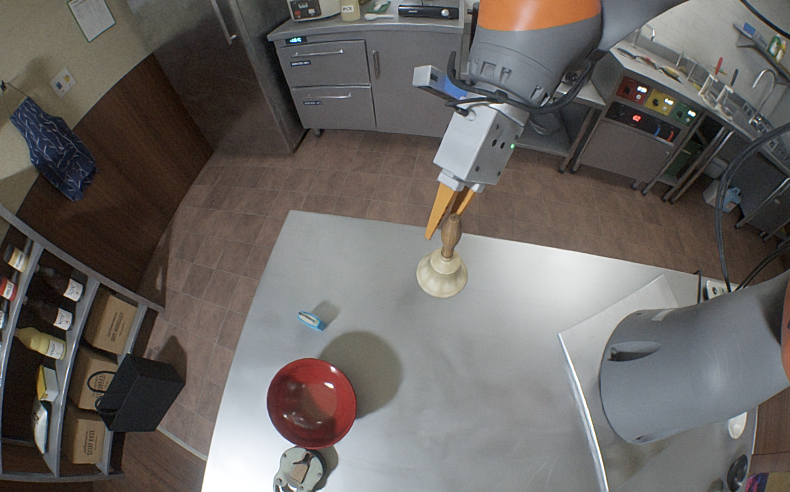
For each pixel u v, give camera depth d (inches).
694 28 27.23
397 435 13.31
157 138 55.79
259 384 15.05
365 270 18.19
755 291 5.34
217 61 45.57
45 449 17.82
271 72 52.97
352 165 68.67
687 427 7.06
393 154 69.43
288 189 66.78
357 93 57.37
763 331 4.26
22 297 19.07
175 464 36.68
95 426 31.15
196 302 54.10
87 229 40.49
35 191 25.77
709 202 54.06
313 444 11.65
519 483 11.12
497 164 11.81
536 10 6.68
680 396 7.35
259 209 64.65
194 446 39.06
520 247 18.06
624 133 45.73
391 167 67.27
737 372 4.80
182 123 62.77
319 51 48.66
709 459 7.66
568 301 15.93
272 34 44.66
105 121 39.03
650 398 9.12
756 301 5.06
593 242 53.45
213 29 38.33
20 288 19.23
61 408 23.16
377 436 13.36
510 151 11.87
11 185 19.75
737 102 32.89
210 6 33.53
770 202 32.43
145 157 53.62
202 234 62.87
